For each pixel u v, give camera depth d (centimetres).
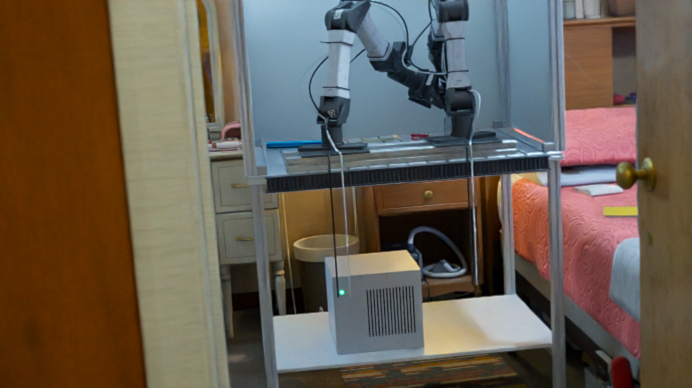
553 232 317.0
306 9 360.1
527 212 385.9
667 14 193.9
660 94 200.3
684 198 193.3
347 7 319.0
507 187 374.2
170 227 98.6
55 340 100.3
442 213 466.0
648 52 204.3
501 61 366.7
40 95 96.2
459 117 313.9
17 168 97.1
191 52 107.9
